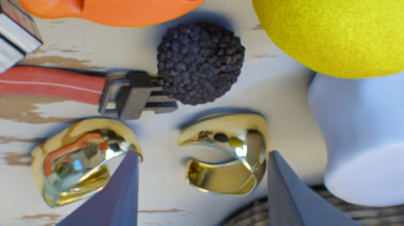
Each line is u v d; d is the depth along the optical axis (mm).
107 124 419
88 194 458
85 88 392
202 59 339
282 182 209
